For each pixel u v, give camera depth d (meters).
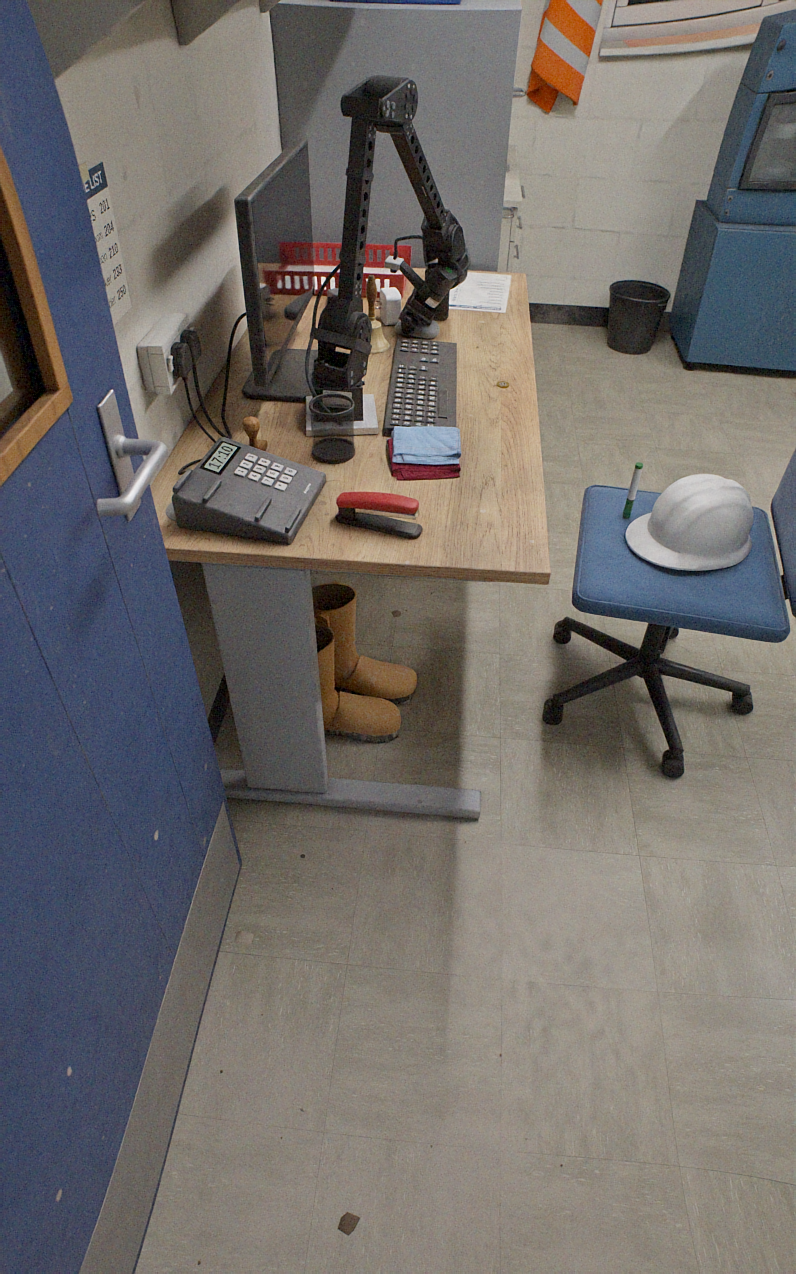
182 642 1.161
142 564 0.989
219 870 1.455
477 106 1.938
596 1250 1.163
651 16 3.132
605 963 1.497
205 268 1.552
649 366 3.471
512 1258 1.154
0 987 0.710
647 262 3.559
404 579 2.347
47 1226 0.845
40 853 0.777
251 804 1.754
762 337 3.276
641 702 1.992
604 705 1.983
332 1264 1.146
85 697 0.857
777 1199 1.217
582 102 3.142
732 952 1.511
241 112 1.682
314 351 1.745
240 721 1.575
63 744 0.813
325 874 1.629
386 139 2.010
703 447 2.946
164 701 1.104
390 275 1.978
